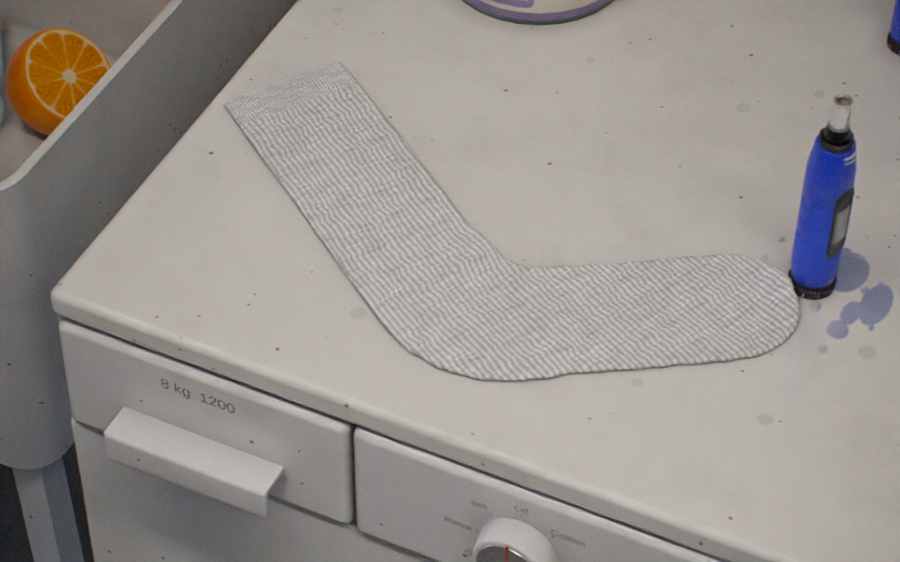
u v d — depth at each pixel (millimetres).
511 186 1633
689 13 1766
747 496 1443
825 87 1708
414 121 1680
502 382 1507
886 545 1418
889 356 1525
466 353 1518
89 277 1569
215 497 1576
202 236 1597
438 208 1611
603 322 1538
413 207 1612
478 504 1500
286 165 1641
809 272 1542
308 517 1598
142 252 1586
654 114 1686
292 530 1617
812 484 1450
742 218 1613
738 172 1645
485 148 1660
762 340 1528
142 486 1662
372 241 1589
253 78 1711
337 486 1554
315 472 1555
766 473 1456
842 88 1708
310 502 1579
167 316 1545
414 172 1636
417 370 1513
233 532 1650
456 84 1708
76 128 1824
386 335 1535
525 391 1502
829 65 1725
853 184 1501
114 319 1548
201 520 1658
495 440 1473
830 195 1493
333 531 1596
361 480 1538
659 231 1603
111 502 1693
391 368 1515
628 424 1483
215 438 1579
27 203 1793
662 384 1507
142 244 1591
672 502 1439
